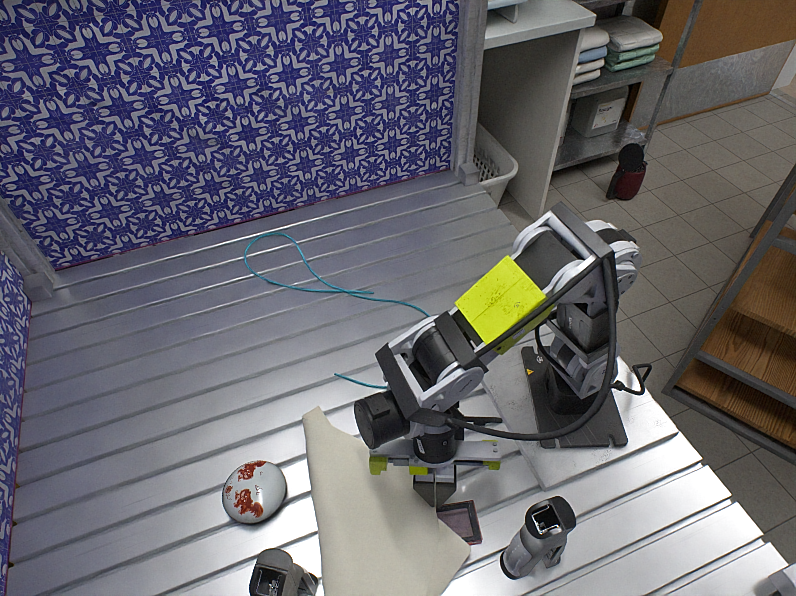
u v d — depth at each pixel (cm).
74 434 84.5
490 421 61.5
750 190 255.9
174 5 83.2
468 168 121.7
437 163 125.3
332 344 94.1
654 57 236.1
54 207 98.7
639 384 85.8
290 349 93.6
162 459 80.6
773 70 299.7
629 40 225.7
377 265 106.8
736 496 160.2
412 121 114.5
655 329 202.2
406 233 113.6
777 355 163.0
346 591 64.6
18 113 85.7
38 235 101.4
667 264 224.6
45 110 86.8
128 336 97.4
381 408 57.2
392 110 110.8
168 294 102.8
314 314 98.7
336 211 118.2
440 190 122.3
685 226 240.0
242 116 99.8
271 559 55.5
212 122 98.5
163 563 70.9
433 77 108.9
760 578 68.2
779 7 267.1
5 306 91.7
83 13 79.6
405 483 75.2
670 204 250.3
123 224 106.4
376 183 122.8
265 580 58.2
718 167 268.5
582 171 268.6
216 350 93.8
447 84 111.3
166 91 91.7
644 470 77.9
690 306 209.3
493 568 69.7
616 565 69.6
